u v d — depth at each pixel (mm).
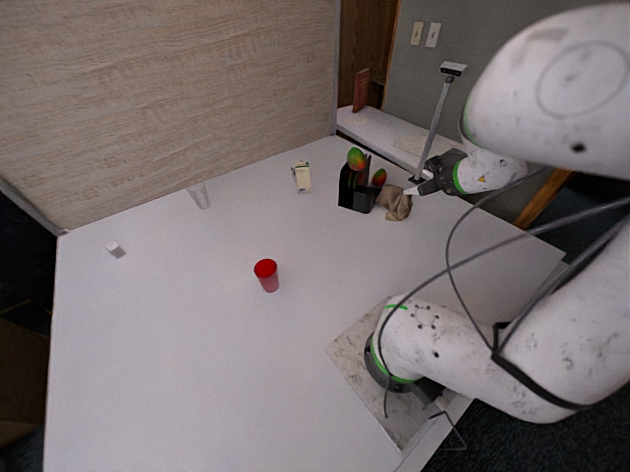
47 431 521
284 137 1346
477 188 621
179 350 635
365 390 551
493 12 1136
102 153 903
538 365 318
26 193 839
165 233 953
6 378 1056
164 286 778
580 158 201
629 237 241
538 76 179
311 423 519
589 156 196
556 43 172
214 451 491
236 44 959
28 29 649
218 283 780
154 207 1074
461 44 1298
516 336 352
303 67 1178
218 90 1015
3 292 1634
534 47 181
